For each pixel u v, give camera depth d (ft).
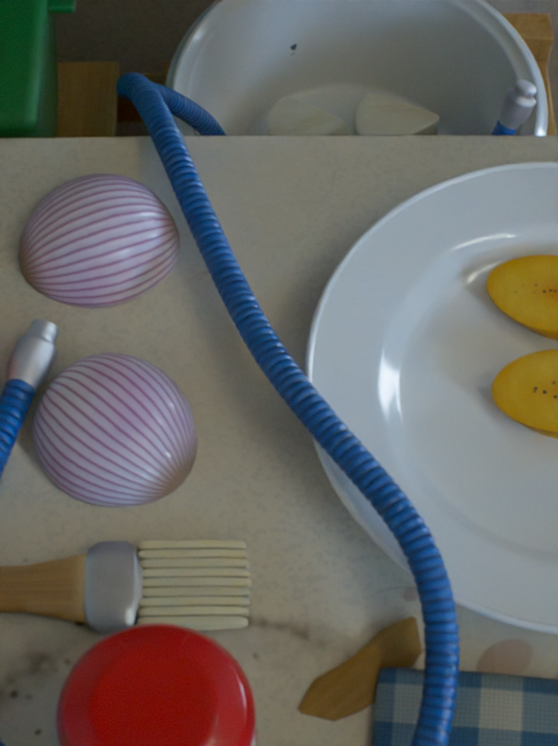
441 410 1.955
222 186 2.139
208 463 1.940
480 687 1.781
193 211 2.041
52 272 2.016
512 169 2.070
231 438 1.956
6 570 1.841
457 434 1.939
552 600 1.790
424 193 2.046
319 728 1.780
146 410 1.881
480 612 1.773
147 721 1.575
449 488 1.901
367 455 1.815
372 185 2.142
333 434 1.830
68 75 3.194
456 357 1.991
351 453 1.815
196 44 2.879
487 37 2.920
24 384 1.937
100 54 3.554
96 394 1.883
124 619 1.810
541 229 2.052
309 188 2.138
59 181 2.141
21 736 1.772
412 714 1.774
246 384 1.993
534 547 1.859
